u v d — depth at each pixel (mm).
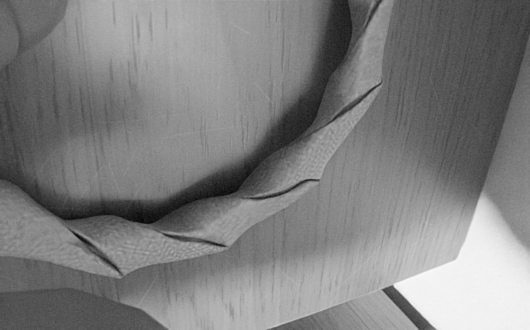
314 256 185
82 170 123
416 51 156
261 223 163
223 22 120
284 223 168
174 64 120
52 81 108
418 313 301
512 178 217
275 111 142
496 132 202
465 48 166
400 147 176
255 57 130
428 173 193
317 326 284
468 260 253
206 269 162
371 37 126
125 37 111
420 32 152
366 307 301
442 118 180
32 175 117
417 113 171
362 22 125
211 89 129
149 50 115
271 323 195
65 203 125
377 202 187
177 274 157
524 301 221
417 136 178
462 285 260
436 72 165
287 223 169
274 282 182
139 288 152
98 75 112
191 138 134
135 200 135
